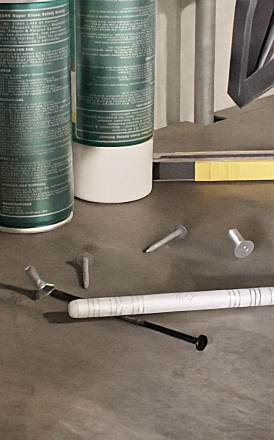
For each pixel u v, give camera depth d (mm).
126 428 462
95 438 454
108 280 612
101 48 697
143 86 716
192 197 749
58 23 646
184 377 504
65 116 670
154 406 479
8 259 643
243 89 498
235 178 777
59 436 456
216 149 860
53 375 507
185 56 971
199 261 639
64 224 693
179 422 466
